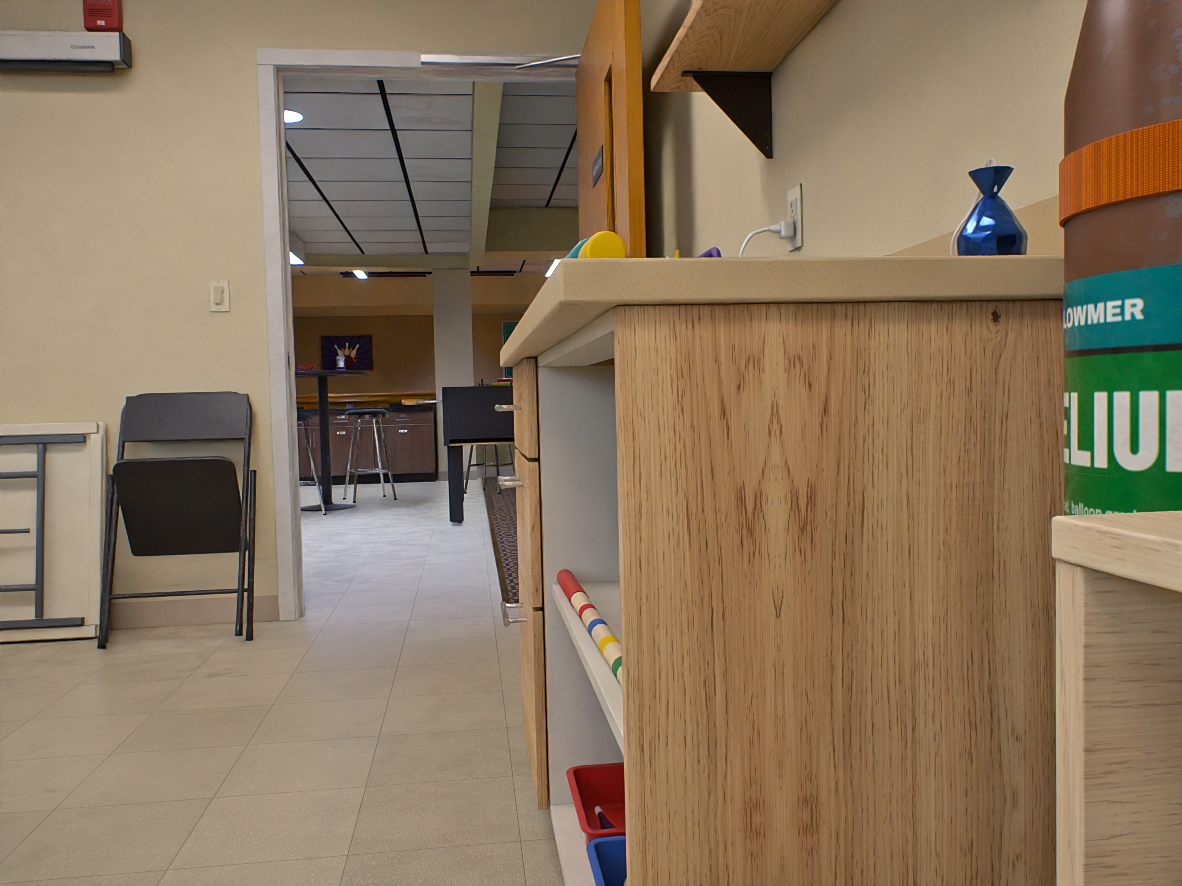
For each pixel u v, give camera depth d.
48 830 1.826
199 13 3.440
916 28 1.304
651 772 0.764
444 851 1.700
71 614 3.347
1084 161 0.587
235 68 3.463
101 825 1.842
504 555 4.941
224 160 3.472
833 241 1.618
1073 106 0.604
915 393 0.777
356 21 3.508
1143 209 0.552
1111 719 0.385
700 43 1.725
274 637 3.308
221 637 3.327
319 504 7.443
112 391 3.458
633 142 2.511
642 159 2.516
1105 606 0.382
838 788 0.784
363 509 7.274
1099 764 0.385
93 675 2.889
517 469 1.951
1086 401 0.596
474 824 1.805
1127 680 0.385
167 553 3.432
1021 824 0.805
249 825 1.825
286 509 3.538
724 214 2.284
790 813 0.780
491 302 14.047
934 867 0.797
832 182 1.615
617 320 0.745
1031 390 0.790
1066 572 0.390
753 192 2.052
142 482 3.283
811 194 1.713
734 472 0.761
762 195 1.992
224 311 3.491
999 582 0.794
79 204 3.417
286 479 3.534
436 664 2.915
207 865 1.670
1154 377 0.551
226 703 2.583
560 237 9.381
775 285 0.749
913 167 1.325
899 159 1.366
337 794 1.960
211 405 3.462
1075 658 0.386
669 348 0.751
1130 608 0.383
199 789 2.004
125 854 1.719
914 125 1.318
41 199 3.401
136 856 1.710
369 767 2.102
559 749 1.601
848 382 0.770
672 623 0.760
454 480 6.132
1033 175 1.048
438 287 9.649
